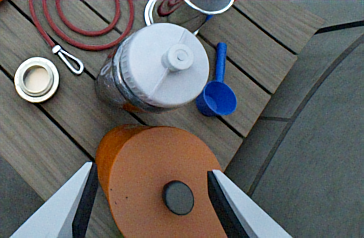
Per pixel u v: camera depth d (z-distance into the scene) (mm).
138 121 432
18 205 912
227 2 353
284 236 63
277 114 484
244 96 428
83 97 421
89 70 434
